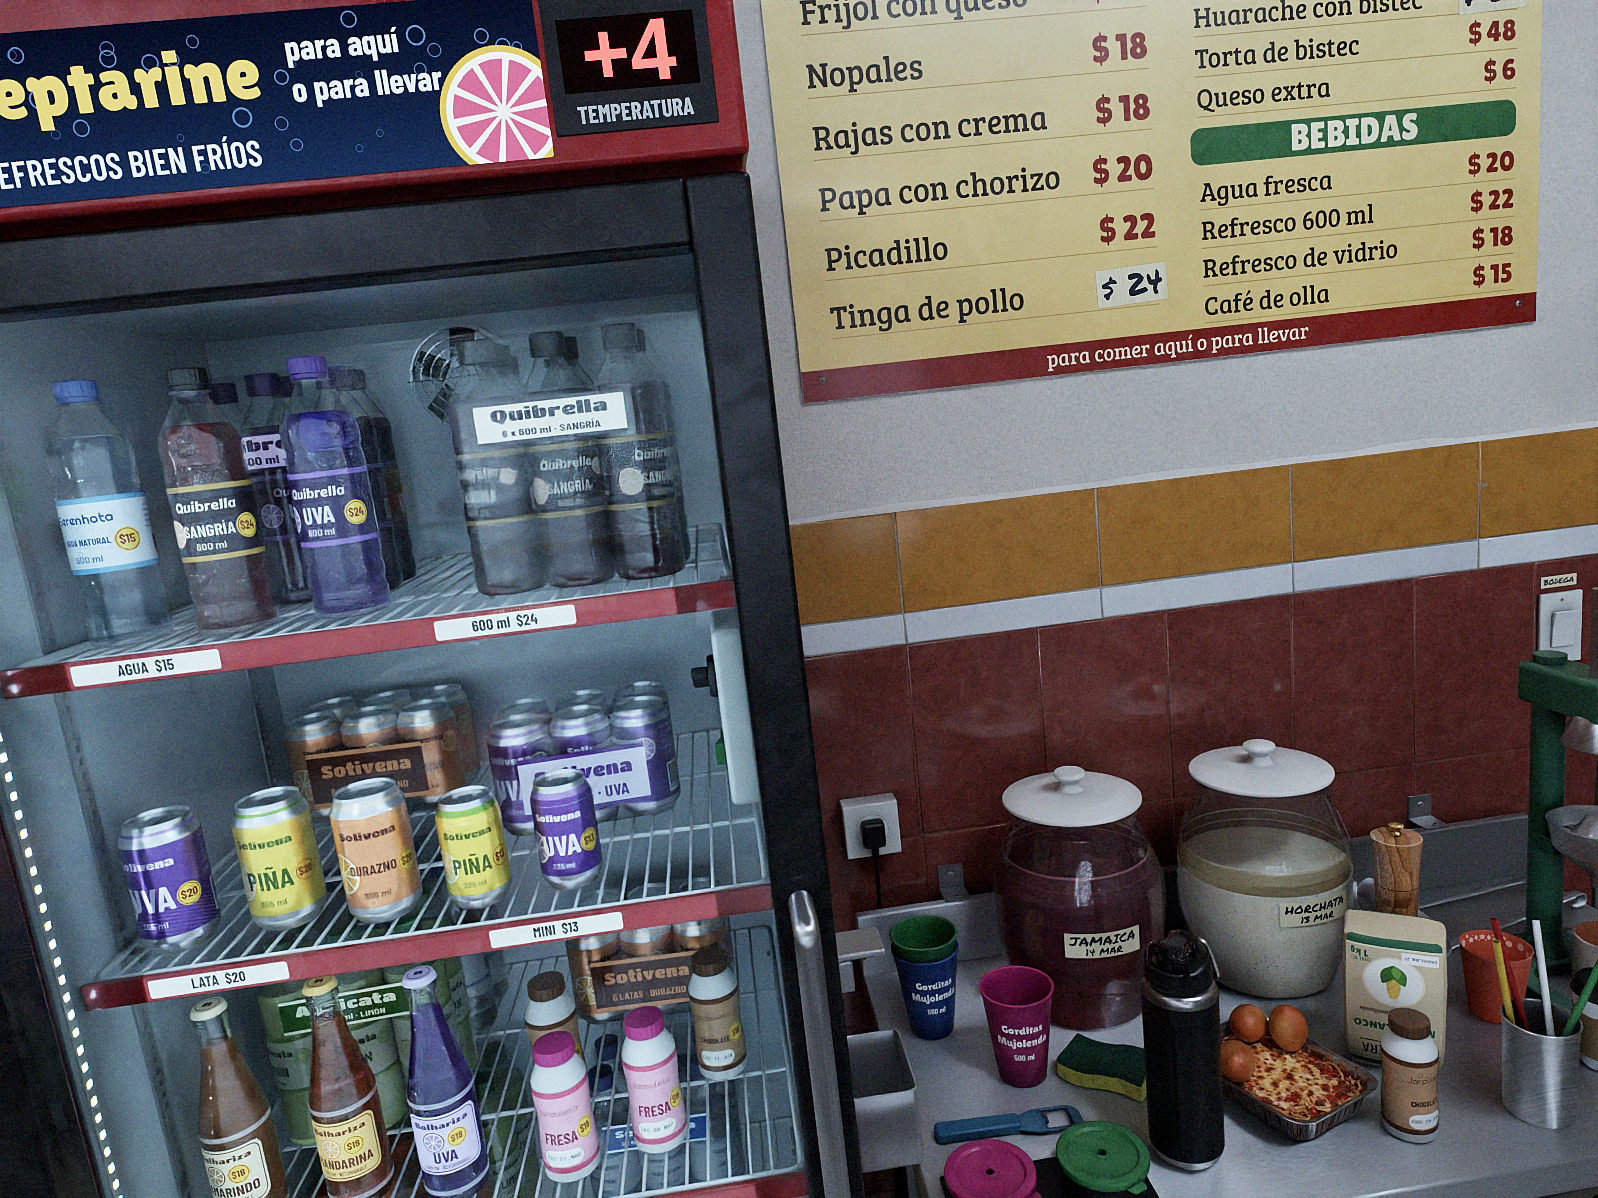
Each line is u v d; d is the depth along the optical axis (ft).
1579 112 4.948
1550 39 4.874
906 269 4.745
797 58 4.544
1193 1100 3.598
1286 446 5.091
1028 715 5.175
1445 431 5.158
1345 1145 3.728
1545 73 4.900
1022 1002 4.375
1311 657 5.271
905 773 5.164
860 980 5.334
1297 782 4.457
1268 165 4.824
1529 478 5.218
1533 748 4.509
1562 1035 3.702
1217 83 4.738
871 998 4.970
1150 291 4.870
